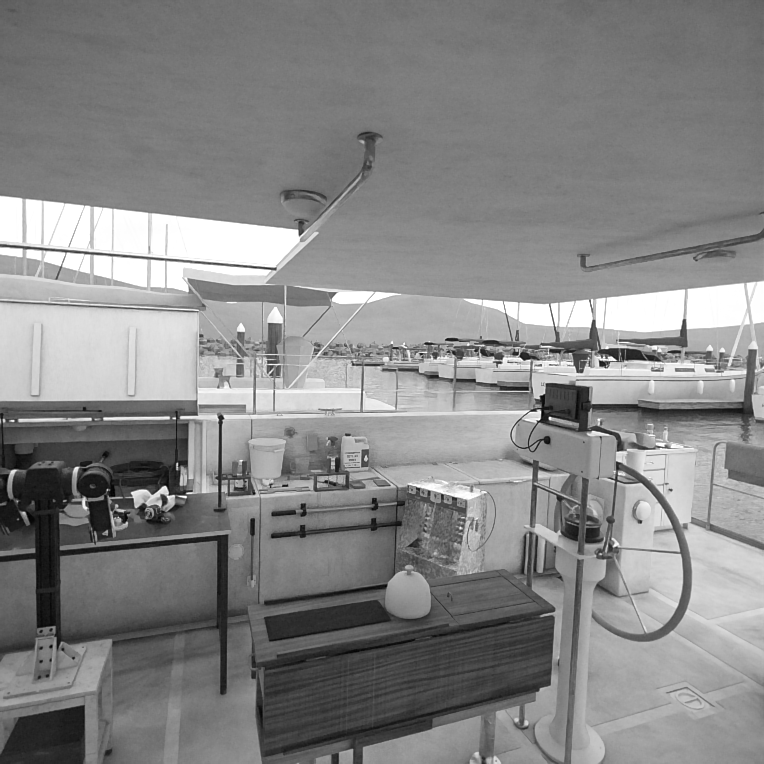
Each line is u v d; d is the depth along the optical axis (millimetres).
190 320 3210
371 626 1696
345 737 1567
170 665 2583
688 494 4840
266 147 1145
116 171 1345
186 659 2636
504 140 1063
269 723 1488
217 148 1161
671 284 3102
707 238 1875
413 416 4098
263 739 1487
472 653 1722
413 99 901
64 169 1343
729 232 1775
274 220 1823
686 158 1127
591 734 2174
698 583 3724
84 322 2999
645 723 2288
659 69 781
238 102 934
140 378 3076
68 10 687
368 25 698
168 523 2380
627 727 2262
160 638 2813
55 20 710
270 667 1547
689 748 2150
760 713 2378
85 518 2403
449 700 1704
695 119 941
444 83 843
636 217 1622
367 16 679
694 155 1109
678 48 726
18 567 2644
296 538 3158
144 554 2854
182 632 2881
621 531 3434
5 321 2860
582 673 2084
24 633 2677
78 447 3754
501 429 4379
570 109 918
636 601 3420
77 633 2766
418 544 3234
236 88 883
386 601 1805
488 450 4315
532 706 2373
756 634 3060
